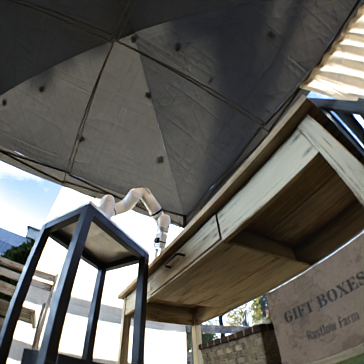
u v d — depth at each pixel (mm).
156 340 1570
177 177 2599
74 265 617
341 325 385
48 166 2188
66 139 2178
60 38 1791
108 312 1553
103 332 1421
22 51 1682
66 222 827
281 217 838
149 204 1335
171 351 1542
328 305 440
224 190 735
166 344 1575
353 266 427
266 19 1575
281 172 575
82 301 1514
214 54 1863
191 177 2528
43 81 1983
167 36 1999
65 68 2023
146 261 1000
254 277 906
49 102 2037
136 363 649
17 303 606
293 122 569
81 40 1928
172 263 944
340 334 376
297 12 1453
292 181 539
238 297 1065
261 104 1918
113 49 2130
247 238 811
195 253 810
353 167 377
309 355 413
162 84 2213
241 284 948
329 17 1372
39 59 1841
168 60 2077
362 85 1043
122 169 2431
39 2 1426
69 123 2140
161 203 2700
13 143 2068
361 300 372
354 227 760
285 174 559
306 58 1607
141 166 2478
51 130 2114
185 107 2190
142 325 769
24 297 641
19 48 1645
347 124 561
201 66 1954
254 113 1976
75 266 619
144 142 2418
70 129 2158
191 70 2009
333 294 442
